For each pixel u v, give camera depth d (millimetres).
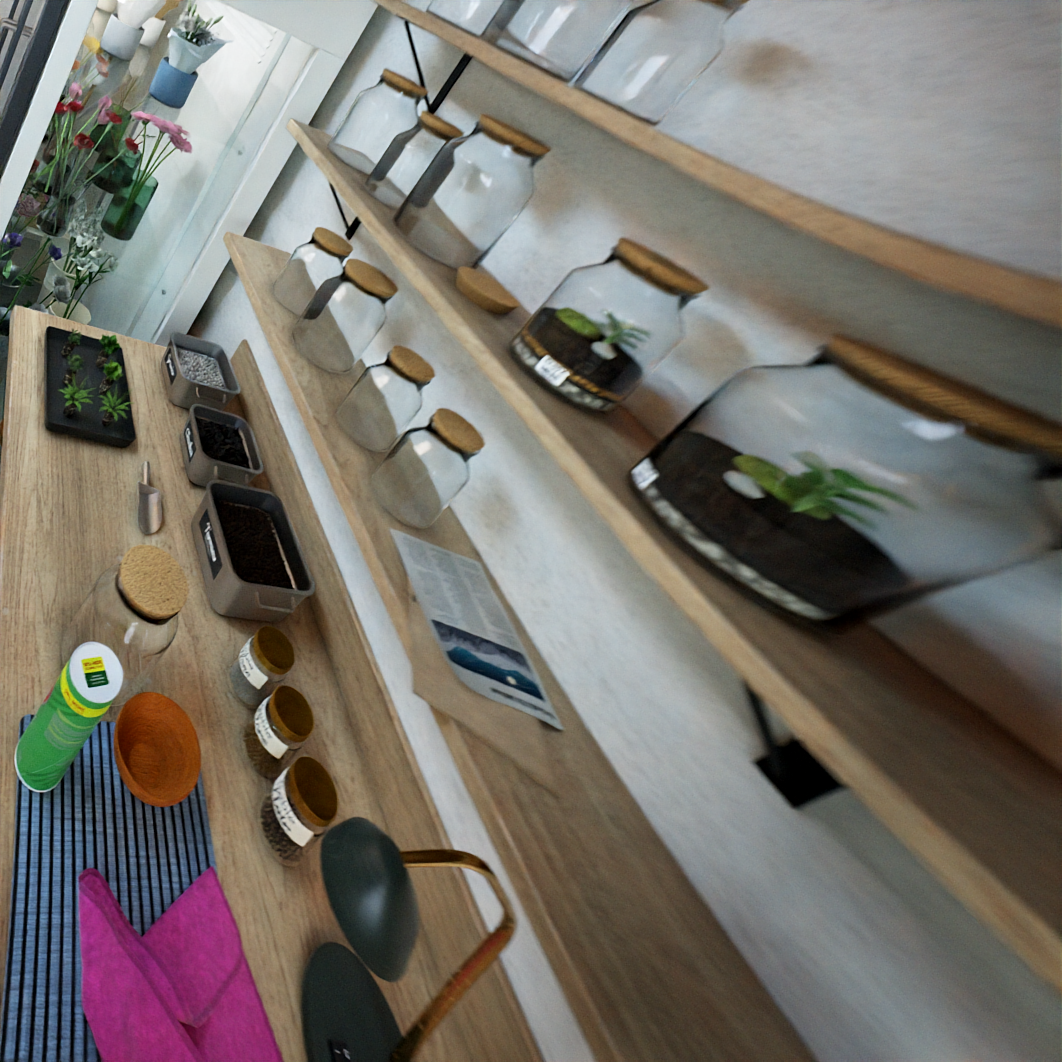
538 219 1151
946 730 635
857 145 828
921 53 823
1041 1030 680
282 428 1595
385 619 1189
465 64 1418
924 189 780
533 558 991
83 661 859
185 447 1506
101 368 1635
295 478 1481
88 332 1736
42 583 1128
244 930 897
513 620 967
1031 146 749
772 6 948
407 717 1101
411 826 1034
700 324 893
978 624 694
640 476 726
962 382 674
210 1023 829
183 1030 809
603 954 694
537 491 1014
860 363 632
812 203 645
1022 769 641
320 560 1342
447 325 964
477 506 1093
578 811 785
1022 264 726
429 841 1007
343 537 1331
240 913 906
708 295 895
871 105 833
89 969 799
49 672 1021
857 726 582
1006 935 526
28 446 1348
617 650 875
